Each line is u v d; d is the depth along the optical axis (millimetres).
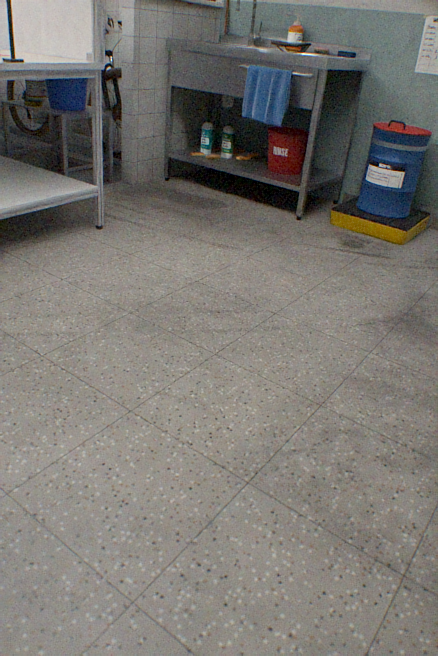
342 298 2182
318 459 1332
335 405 1537
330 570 1050
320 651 903
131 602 954
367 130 3185
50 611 923
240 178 3817
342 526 1151
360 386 1633
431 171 3046
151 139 3400
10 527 1071
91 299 1979
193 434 1374
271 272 2354
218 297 2088
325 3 3049
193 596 976
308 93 2724
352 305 2132
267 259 2485
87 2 2210
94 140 2422
